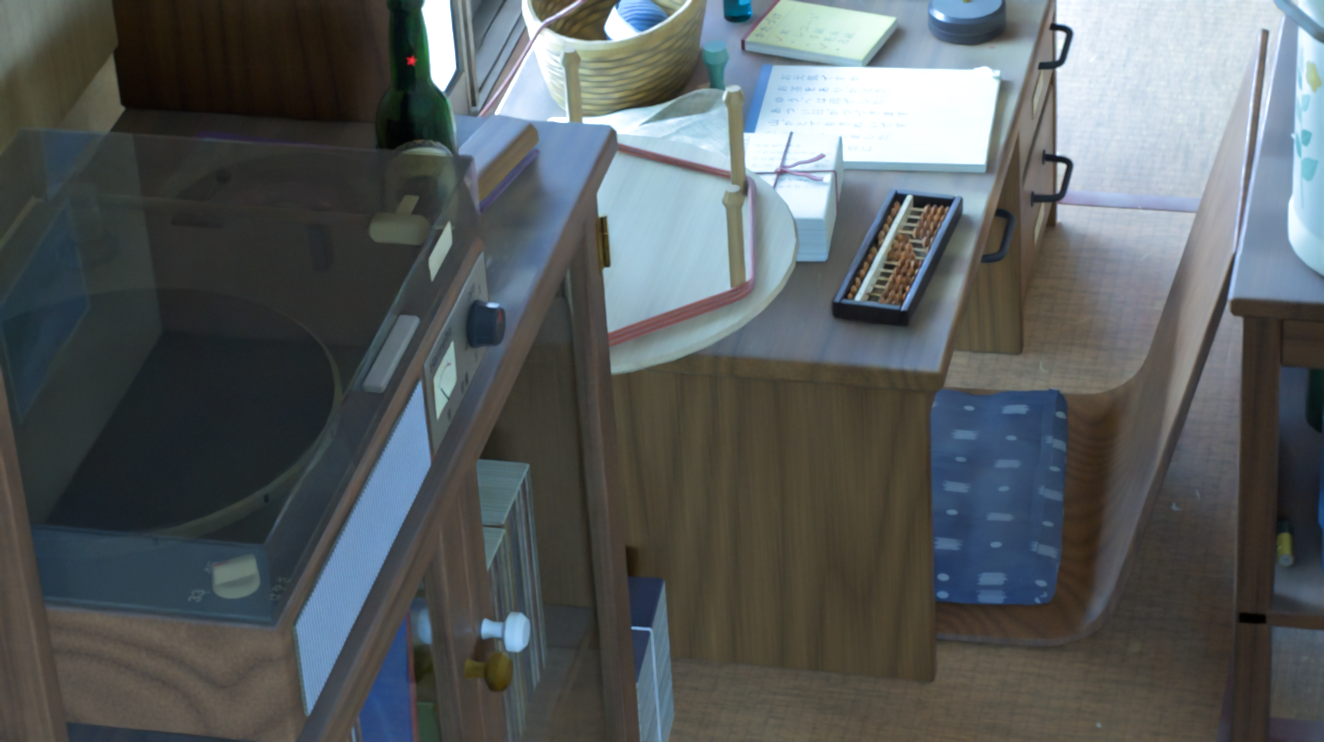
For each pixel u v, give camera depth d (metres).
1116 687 3.277
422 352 2.320
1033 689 3.283
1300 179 2.948
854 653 3.300
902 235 3.268
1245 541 3.074
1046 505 3.454
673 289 3.061
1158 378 3.423
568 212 2.640
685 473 3.239
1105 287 3.838
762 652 3.324
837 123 3.426
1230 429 3.604
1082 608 3.337
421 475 2.319
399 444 2.267
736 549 3.270
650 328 3.005
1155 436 3.293
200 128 2.780
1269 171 3.101
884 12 3.625
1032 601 3.360
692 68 3.532
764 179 3.276
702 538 3.272
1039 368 3.718
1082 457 3.556
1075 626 3.319
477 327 2.401
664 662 3.217
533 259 2.588
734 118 3.149
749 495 3.235
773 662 3.327
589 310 2.783
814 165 3.291
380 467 2.232
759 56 3.566
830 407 3.166
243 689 2.105
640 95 3.460
